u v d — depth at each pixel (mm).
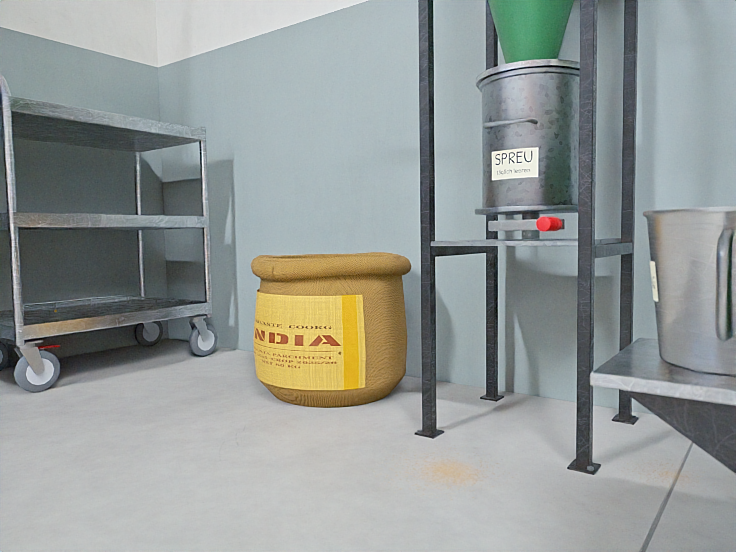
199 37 2327
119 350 2328
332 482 1047
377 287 1500
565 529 868
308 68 1994
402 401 1551
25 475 1100
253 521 908
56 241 2176
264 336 1522
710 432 558
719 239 537
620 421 1350
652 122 1368
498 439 1253
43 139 2036
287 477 1072
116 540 857
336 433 1307
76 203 2233
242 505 962
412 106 1756
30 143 2092
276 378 1498
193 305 2089
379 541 842
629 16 1294
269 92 2113
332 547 828
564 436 1265
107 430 1352
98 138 2033
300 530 878
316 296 1447
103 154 2315
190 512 941
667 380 573
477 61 1621
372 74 1836
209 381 1801
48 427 1381
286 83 2060
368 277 1485
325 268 1422
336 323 1445
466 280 1685
